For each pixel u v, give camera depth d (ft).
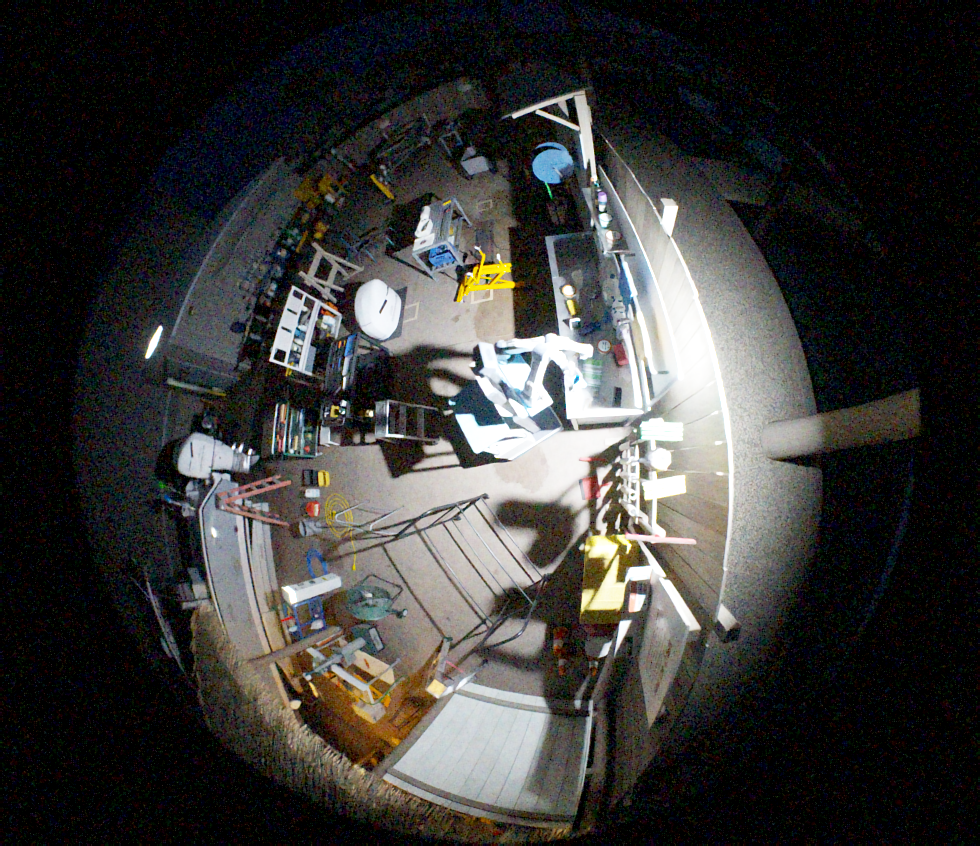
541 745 4.442
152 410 18.920
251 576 11.864
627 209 5.091
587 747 3.931
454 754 4.013
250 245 18.300
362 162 23.278
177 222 14.468
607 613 5.532
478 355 4.220
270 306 22.244
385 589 10.445
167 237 13.760
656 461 3.758
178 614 13.856
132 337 12.867
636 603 3.951
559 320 6.987
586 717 5.604
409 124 17.306
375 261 15.031
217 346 17.002
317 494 13.232
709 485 3.288
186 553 21.329
